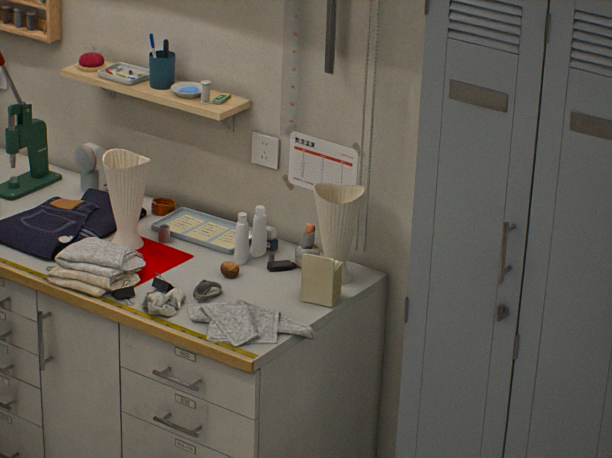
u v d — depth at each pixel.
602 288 3.263
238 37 4.171
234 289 4.021
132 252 4.081
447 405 3.594
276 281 4.072
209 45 4.236
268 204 4.297
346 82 4.021
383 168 4.042
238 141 4.286
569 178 3.225
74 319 4.018
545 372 3.411
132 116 4.478
